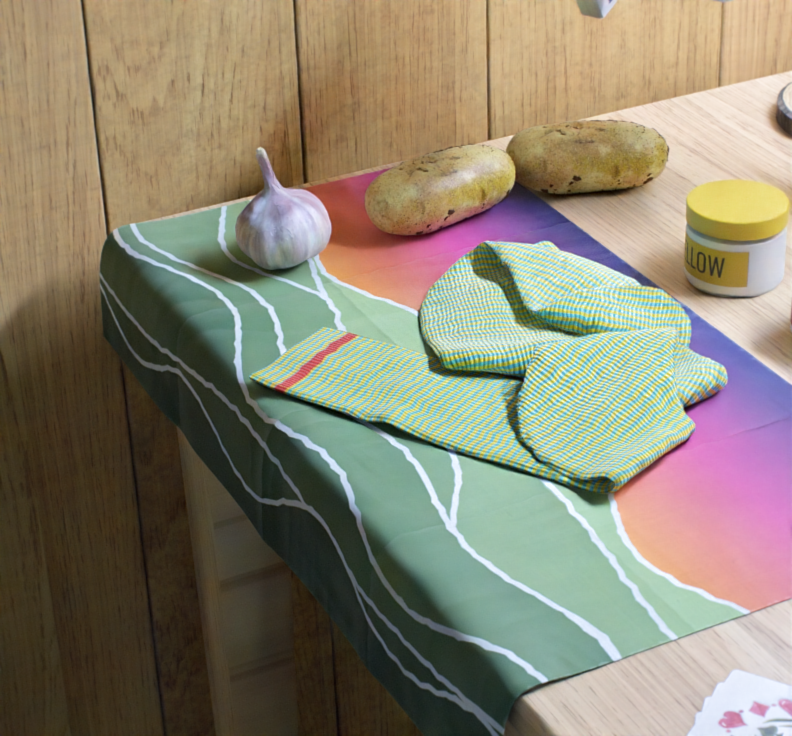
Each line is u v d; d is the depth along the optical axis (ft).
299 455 3.362
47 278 4.208
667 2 4.607
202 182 4.273
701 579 3.021
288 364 3.570
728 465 3.284
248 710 4.519
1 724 4.656
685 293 3.796
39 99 4.025
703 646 2.888
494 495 3.230
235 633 4.401
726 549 3.085
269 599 4.400
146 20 4.053
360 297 3.808
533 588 3.015
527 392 3.401
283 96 4.269
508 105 4.536
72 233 4.189
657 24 4.622
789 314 3.715
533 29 4.477
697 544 3.098
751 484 3.235
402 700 3.128
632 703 2.785
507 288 3.735
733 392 3.479
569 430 3.330
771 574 3.026
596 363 3.434
